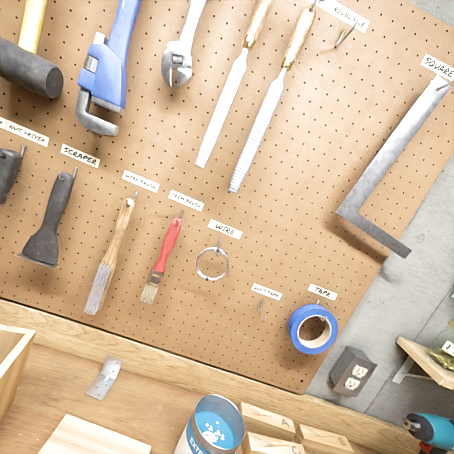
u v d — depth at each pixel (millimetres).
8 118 520
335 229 613
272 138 554
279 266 631
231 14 492
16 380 488
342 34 505
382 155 538
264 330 676
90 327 656
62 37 490
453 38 522
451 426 649
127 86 515
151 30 493
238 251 616
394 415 805
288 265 631
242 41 504
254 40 465
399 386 777
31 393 557
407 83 538
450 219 648
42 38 489
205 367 703
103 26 488
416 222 646
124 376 677
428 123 561
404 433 796
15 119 521
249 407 702
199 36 499
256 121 497
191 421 526
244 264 625
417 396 789
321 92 535
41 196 562
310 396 762
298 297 655
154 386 686
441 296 704
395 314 712
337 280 648
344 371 691
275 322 671
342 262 636
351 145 565
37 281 611
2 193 511
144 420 598
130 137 539
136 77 512
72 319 655
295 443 663
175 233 554
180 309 648
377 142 566
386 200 601
